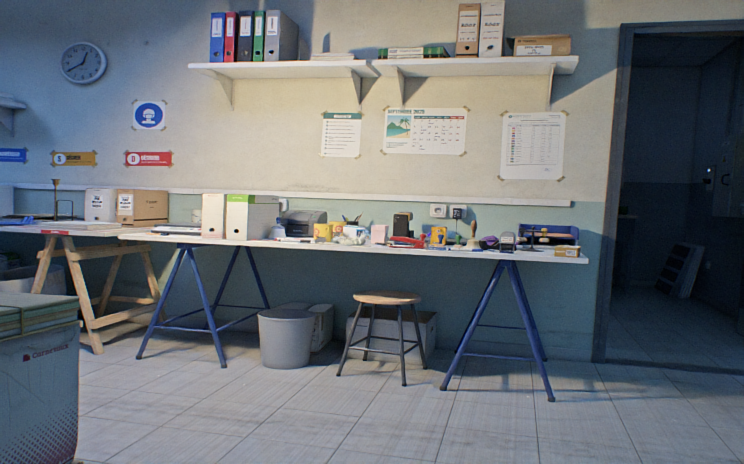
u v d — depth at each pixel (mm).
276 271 3492
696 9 2911
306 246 2640
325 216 3220
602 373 2935
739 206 4469
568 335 3147
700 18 2910
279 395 2460
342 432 2096
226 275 3475
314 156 3395
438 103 3219
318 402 2391
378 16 3260
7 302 778
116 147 3675
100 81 3669
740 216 4472
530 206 3147
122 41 3617
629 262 5585
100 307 3635
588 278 3106
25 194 3844
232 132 3497
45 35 3734
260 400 2393
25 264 3880
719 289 4942
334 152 3366
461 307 3264
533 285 3170
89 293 3786
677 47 5233
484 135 3176
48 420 817
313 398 2437
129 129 3647
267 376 2712
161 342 3261
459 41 2898
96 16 3645
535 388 2664
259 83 3439
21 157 3832
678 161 5982
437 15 3189
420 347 2886
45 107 3769
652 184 6050
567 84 3066
